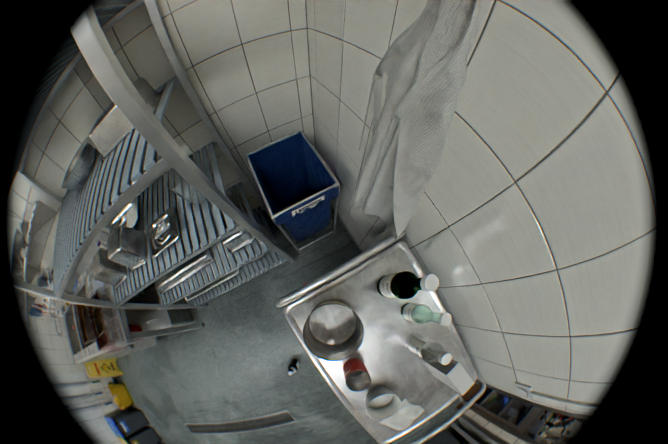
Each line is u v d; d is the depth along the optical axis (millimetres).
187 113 539
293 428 928
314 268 1468
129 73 222
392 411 382
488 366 415
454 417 319
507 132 194
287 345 1242
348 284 596
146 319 907
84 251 177
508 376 300
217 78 497
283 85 695
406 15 197
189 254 536
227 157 830
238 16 314
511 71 123
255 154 894
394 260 625
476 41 137
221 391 1020
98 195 199
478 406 771
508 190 242
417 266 610
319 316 555
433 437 798
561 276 152
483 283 390
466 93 225
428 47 187
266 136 919
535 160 165
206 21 267
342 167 973
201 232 565
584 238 98
